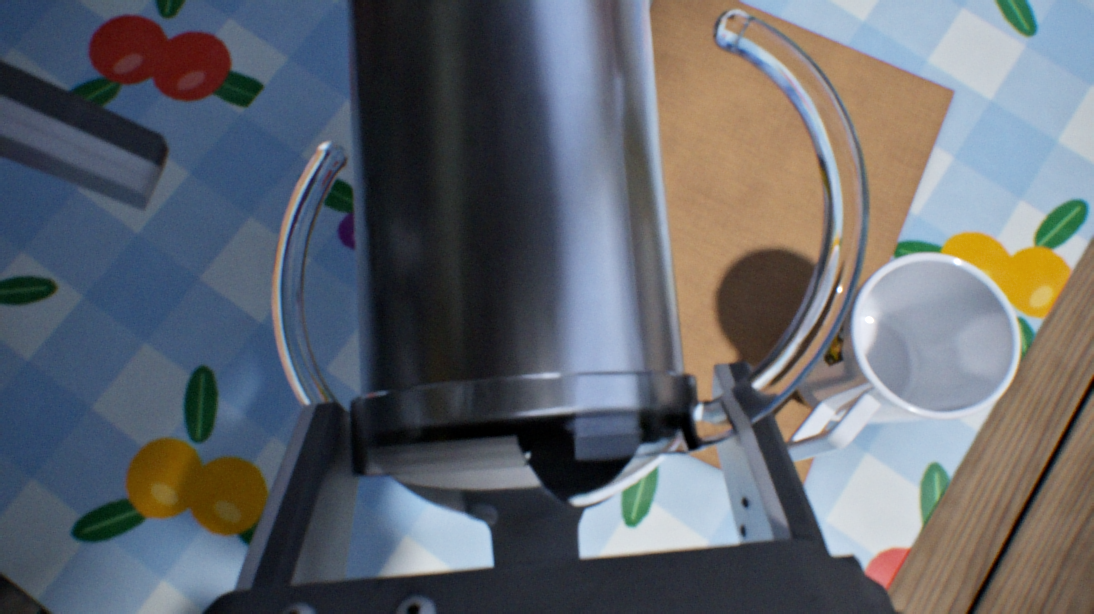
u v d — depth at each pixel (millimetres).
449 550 492
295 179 538
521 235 161
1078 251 542
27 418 502
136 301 519
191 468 498
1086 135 559
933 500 506
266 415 506
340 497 179
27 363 509
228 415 506
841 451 511
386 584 128
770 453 159
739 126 550
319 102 550
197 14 561
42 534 488
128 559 487
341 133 546
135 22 559
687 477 505
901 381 479
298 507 159
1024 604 784
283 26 561
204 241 528
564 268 162
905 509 504
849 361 400
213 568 487
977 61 569
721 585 122
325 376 512
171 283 522
